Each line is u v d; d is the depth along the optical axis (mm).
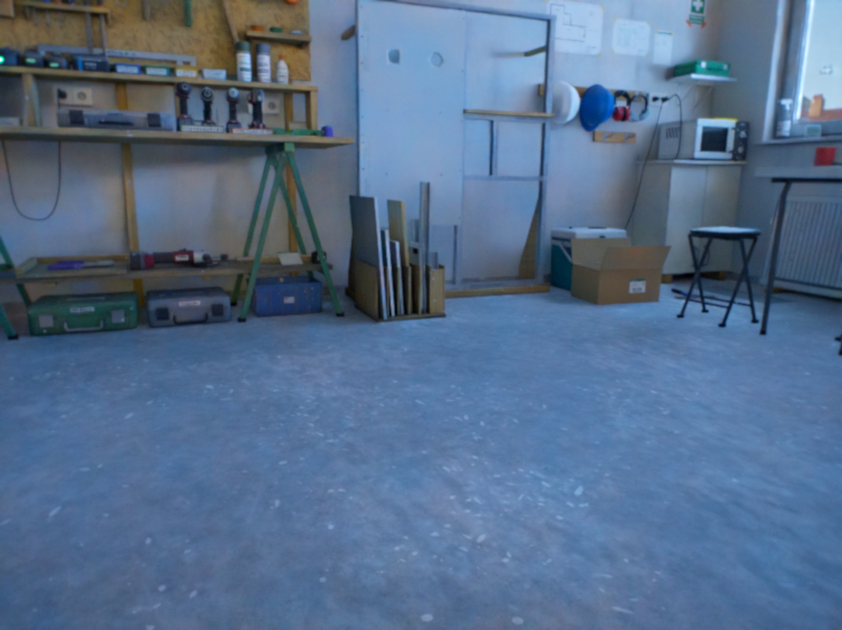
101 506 1317
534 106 4001
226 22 3213
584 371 2287
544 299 3674
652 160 4422
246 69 3196
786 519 1293
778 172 2699
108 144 3165
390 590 1057
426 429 1741
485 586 1070
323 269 3075
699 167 4167
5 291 3124
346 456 1566
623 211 4415
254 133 2830
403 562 1135
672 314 3291
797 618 999
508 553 1165
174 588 1056
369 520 1273
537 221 3885
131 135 2605
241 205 3459
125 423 1762
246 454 1572
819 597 1050
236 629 962
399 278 3052
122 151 3166
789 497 1384
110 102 3133
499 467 1514
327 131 3123
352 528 1243
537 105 4008
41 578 1079
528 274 4049
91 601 1022
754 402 1981
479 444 1645
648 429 1756
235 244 3488
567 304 3531
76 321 2747
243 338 2710
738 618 997
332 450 1600
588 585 1075
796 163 3954
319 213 3627
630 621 988
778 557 1161
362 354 2481
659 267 3575
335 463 1527
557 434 1715
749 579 1096
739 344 2692
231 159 3394
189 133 2684
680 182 4132
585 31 4031
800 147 3922
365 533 1226
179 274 2893
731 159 4236
